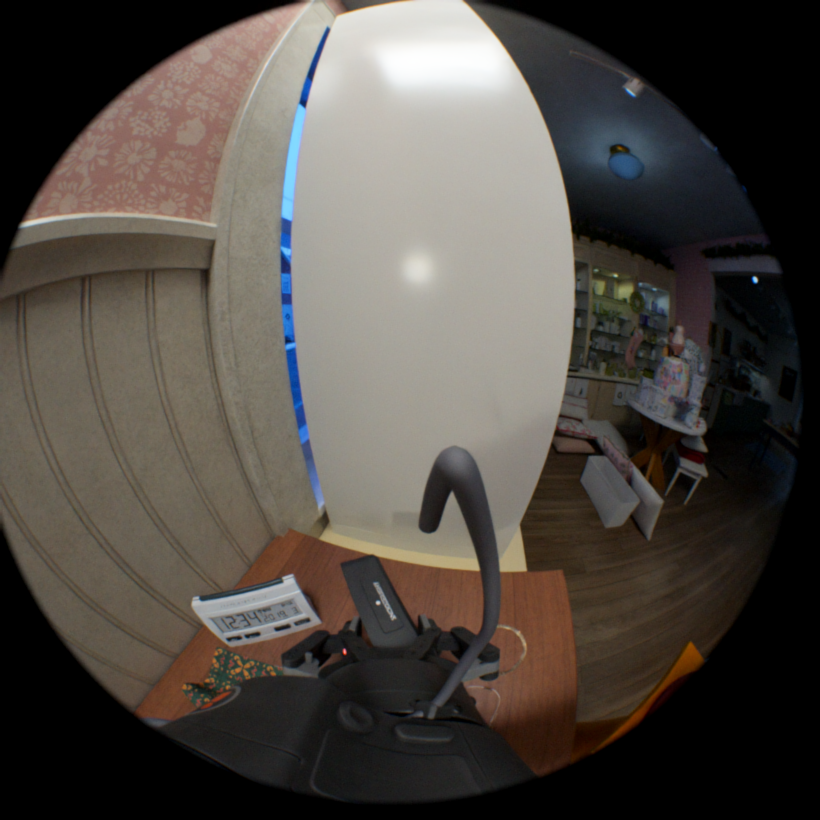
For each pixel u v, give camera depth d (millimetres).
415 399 291
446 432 295
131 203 57
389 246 233
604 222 1462
